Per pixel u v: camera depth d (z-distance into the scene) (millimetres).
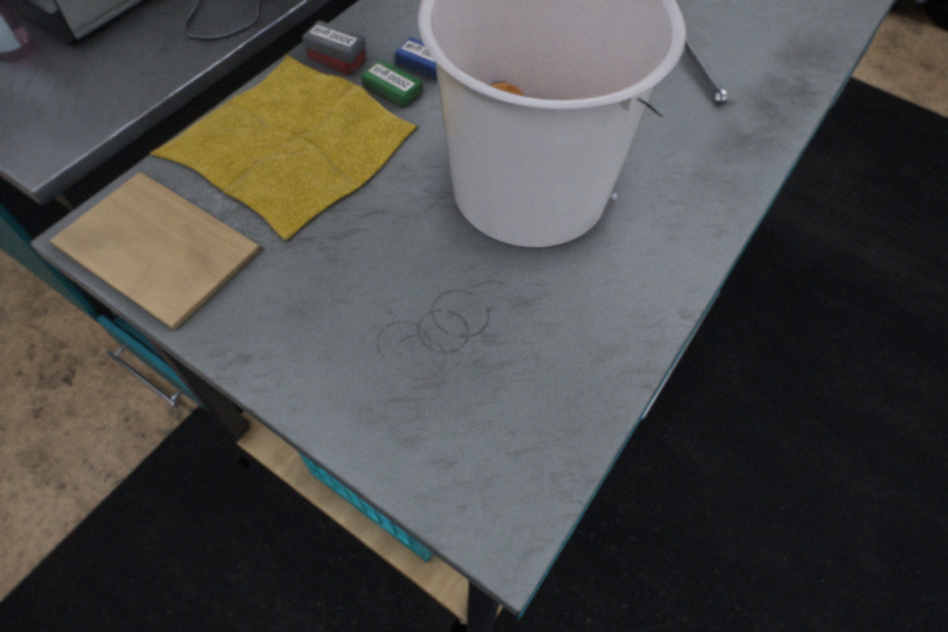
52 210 1404
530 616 1427
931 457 1636
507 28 840
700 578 1475
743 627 1424
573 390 755
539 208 786
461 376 761
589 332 796
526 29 848
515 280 835
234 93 1009
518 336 791
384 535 1301
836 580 1478
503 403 745
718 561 1495
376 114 983
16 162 898
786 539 1524
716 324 1829
